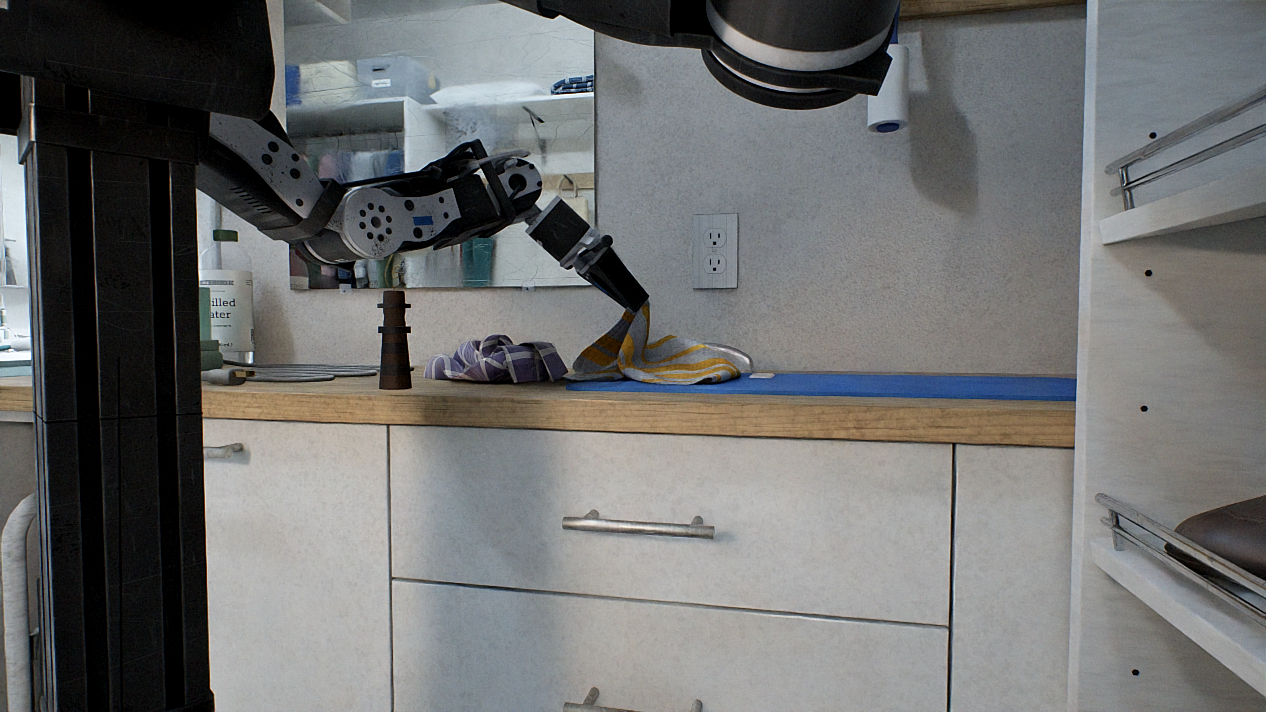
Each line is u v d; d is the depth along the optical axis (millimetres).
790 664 597
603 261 797
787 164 1023
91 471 323
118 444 322
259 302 1232
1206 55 472
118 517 323
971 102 965
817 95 207
